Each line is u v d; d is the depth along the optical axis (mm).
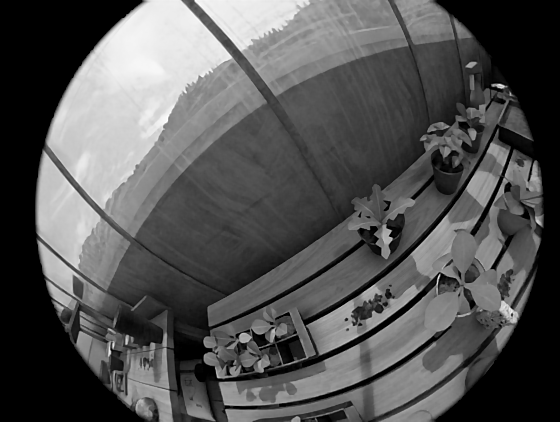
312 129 432
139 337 267
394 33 263
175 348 949
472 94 207
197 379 596
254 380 236
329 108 409
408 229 298
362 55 325
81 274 281
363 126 465
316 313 299
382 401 113
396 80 388
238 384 237
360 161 533
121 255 427
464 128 251
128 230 397
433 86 418
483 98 182
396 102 438
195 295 659
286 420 124
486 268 139
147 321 329
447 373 85
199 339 485
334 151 487
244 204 496
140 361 301
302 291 347
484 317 87
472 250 123
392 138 517
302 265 391
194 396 534
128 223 376
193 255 537
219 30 159
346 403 130
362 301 267
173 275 558
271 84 337
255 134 399
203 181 420
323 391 174
